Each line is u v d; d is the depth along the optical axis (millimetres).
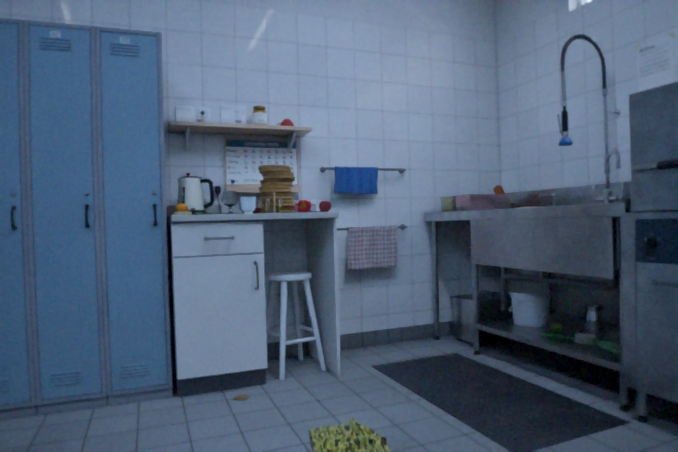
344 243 3169
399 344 3244
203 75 2831
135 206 2266
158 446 1807
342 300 3164
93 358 2199
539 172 3271
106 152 2218
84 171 2184
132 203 2261
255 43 2945
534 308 2742
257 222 2429
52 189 2135
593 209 2074
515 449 1699
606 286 2375
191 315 2311
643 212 1817
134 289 2265
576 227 2169
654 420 1886
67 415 2120
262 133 2912
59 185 2146
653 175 1797
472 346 3131
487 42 3598
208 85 2842
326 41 3118
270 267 2985
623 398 1991
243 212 2545
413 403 2183
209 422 2027
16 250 2082
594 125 2845
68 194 2160
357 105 3201
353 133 3191
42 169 2120
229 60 2887
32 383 2105
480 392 2281
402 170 3239
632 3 2576
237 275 2393
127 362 2253
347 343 3173
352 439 1799
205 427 1976
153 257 2297
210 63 2846
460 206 3124
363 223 3219
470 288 3542
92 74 2194
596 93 2822
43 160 2121
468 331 3170
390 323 3296
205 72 2835
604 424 1867
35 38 2105
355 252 3105
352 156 3188
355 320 3199
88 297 2191
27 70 2094
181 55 2784
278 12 2998
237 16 2903
